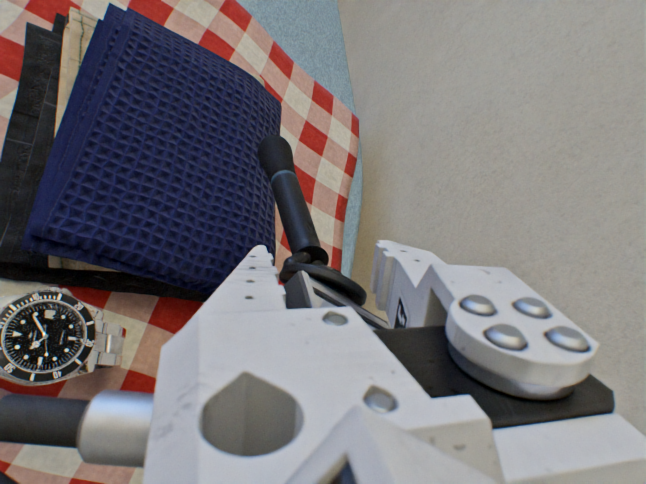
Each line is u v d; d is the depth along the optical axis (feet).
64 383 0.748
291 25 1.466
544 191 1.187
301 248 0.493
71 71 0.828
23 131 0.791
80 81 0.806
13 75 0.846
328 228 1.274
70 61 0.833
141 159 0.818
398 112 2.027
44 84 0.840
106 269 0.789
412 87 2.032
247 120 1.018
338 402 0.175
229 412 0.187
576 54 1.324
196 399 0.171
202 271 0.837
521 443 0.186
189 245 0.828
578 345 0.208
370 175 1.963
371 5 3.026
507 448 0.182
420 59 2.097
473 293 0.260
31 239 0.682
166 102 0.892
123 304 0.849
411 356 0.235
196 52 1.010
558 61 1.370
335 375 0.192
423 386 0.211
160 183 0.828
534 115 1.344
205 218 0.866
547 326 0.229
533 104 1.369
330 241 1.263
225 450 0.192
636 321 0.871
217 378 0.183
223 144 0.951
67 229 0.697
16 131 0.784
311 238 0.515
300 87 1.389
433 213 1.505
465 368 0.223
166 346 0.229
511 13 1.685
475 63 1.720
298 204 0.575
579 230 1.055
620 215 0.994
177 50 0.956
